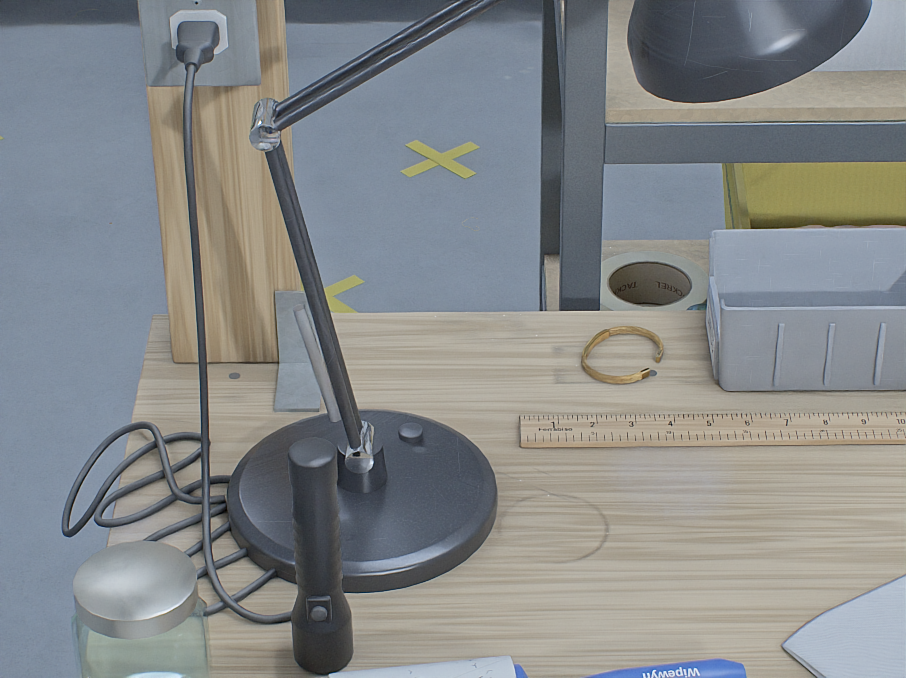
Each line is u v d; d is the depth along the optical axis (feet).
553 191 7.457
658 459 4.952
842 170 7.337
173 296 5.159
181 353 5.245
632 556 4.688
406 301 10.705
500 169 11.684
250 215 5.040
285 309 5.165
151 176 11.668
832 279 5.338
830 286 5.347
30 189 11.577
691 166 11.687
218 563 4.662
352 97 12.324
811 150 5.531
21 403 10.081
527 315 5.410
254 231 5.063
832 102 5.489
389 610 4.561
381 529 4.666
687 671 4.226
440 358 5.271
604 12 5.323
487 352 5.288
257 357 5.250
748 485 4.874
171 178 4.989
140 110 12.234
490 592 4.602
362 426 4.755
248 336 5.218
